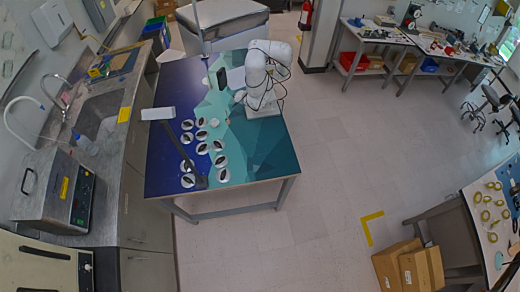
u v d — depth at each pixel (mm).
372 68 2345
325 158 1941
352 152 1968
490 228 725
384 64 2471
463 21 1880
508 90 2776
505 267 550
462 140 2021
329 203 1710
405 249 1190
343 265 1430
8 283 230
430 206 1618
